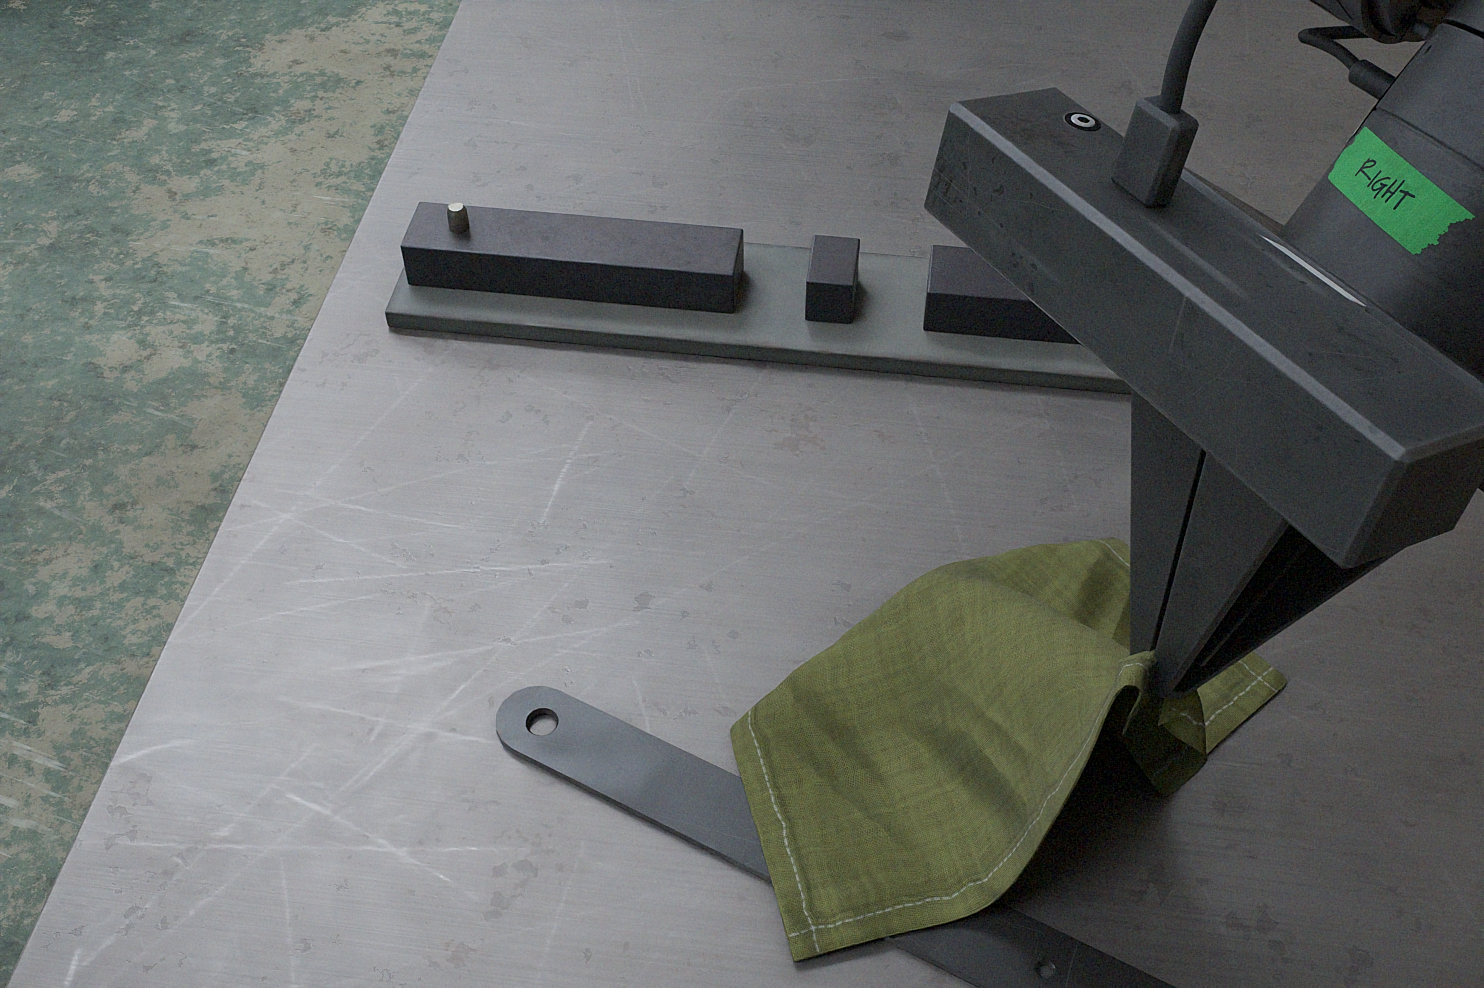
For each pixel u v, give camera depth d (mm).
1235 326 281
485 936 456
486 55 749
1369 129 343
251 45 2270
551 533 555
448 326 621
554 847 475
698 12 772
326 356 615
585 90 730
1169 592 387
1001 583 521
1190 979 447
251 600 537
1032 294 323
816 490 568
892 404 596
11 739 1505
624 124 713
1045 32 759
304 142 2119
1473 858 471
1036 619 461
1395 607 532
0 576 1635
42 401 1801
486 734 501
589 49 752
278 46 2268
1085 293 310
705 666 518
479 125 713
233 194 2047
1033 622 461
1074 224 308
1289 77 733
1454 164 322
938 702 486
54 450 1751
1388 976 447
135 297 1917
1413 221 326
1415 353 282
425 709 508
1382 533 270
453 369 610
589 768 489
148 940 456
